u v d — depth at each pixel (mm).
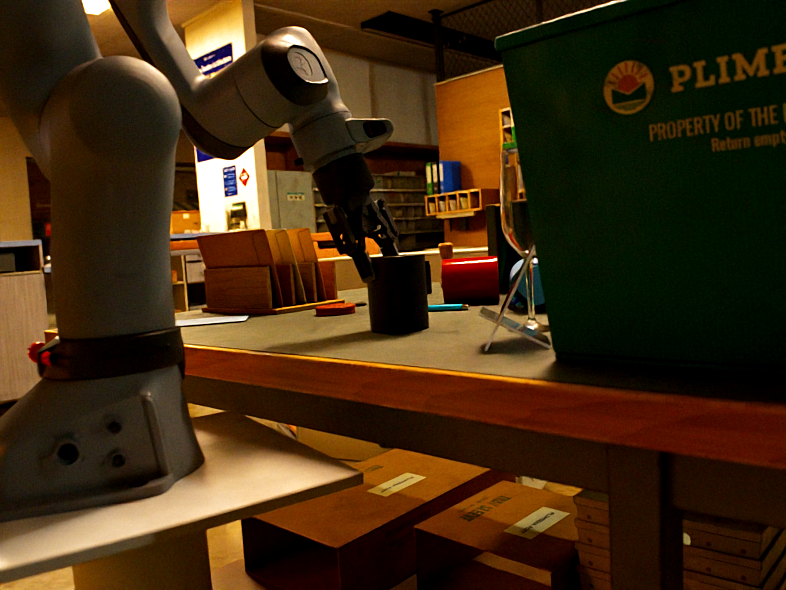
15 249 4676
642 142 525
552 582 1081
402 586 1331
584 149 559
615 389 488
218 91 817
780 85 452
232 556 2053
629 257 549
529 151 594
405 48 7430
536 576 1323
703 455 442
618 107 533
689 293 521
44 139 604
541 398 524
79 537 512
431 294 1453
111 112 539
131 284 617
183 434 654
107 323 611
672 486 509
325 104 876
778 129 458
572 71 554
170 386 647
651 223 532
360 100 7565
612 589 540
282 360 751
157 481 604
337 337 866
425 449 681
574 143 564
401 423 701
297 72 801
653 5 497
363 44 7173
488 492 1436
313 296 1328
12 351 4223
